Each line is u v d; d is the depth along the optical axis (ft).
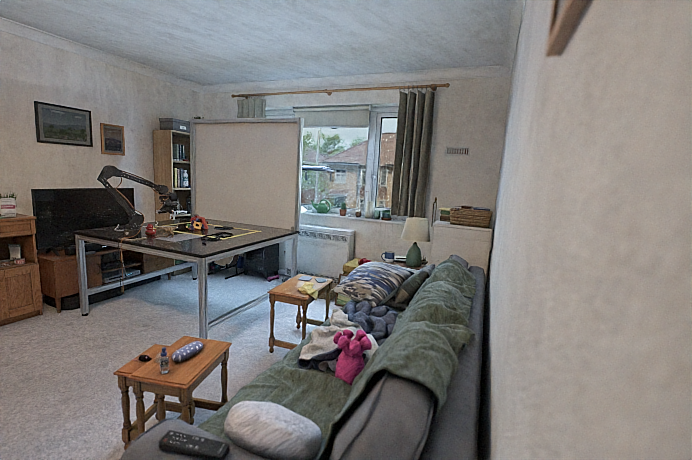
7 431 5.273
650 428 0.463
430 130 11.239
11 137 9.100
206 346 5.443
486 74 10.449
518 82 5.249
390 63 10.498
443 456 2.359
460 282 5.904
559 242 1.167
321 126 13.044
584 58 1.115
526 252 1.984
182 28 8.665
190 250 7.687
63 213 9.925
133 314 9.753
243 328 9.298
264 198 11.556
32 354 7.428
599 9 0.994
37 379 6.591
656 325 0.483
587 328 0.775
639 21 0.678
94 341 8.146
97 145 11.162
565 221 1.117
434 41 8.633
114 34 9.278
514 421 1.635
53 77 9.816
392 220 12.363
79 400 6.088
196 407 6.109
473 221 8.345
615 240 0.675
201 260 7.412
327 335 5.298
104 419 5.674
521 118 3.701
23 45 9.094
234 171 11.902
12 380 6.507
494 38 8.231
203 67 11.967
